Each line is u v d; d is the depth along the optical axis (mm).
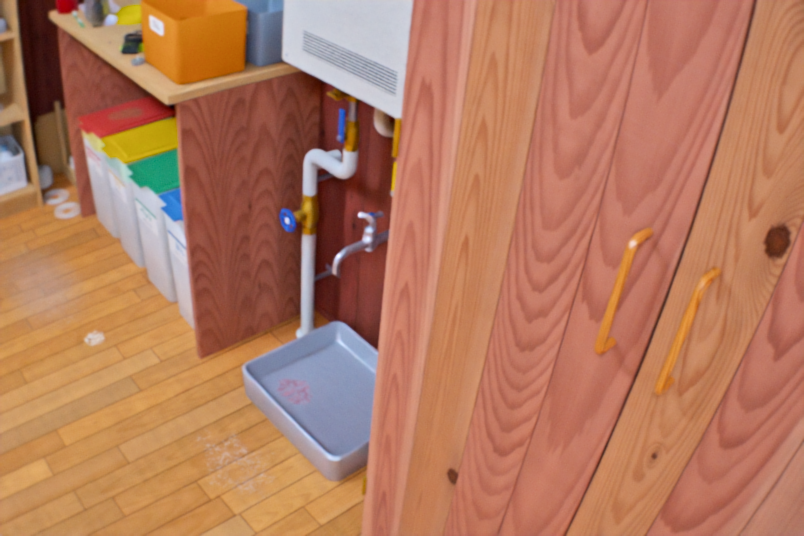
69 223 2673
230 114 1791
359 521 1734
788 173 617
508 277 964
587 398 926
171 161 2222
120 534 1609
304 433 1824
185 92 1666
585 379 918
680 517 861
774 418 711
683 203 723
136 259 2469
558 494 1034
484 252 983
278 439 1929
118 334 2198
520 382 1017
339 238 2139
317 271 2300
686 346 779
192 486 1764
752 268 682
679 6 643
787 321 667
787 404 693
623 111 743
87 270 2445
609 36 719
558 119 812
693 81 664
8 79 2571
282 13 1766
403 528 1441
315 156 1883
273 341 2249
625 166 764
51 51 2747
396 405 1288
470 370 1093
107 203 2531
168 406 1980
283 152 1979
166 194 2069
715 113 658
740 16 598
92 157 2487
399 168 1056
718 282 720
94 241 2591
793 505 717
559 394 964
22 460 1739
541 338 955
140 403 1975
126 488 1727
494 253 969
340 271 2197
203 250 1952
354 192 2004
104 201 2552
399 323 1192
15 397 1919
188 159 1771
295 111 1934
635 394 860
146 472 1779
